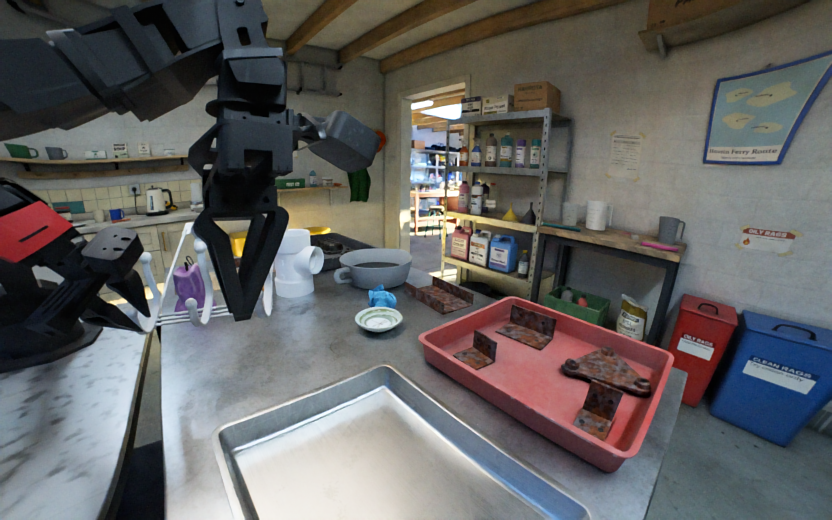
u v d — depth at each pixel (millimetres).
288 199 3172
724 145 1304
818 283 1145
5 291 495
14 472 325
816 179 1106
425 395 377
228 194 163
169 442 309
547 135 1787
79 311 274
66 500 294
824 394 1024
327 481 287
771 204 1208
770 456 1091
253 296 193
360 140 233
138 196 2255
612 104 1745
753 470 1032
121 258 259
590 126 1899
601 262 2029
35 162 1690
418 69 3050
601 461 285
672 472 1042
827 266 1123
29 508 289
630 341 483
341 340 573
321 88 3071
